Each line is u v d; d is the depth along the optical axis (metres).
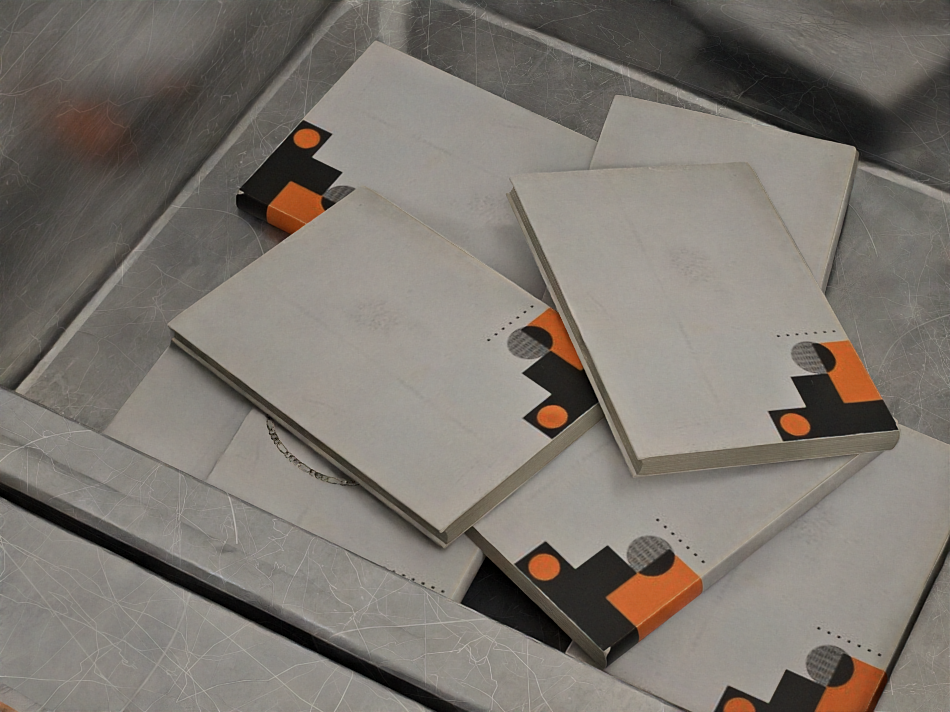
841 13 1.313
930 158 1.354
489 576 1.201
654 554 1.158
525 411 1.188
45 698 0.860
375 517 1.186
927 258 1.337
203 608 0.884
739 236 1.271
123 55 1.241
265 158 1.375
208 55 1.326
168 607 0.884
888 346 1.298
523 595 1.195
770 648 1.161
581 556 1.156
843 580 1.186
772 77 1.372
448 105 1.383
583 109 1.403
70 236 1.261
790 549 1.197
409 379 1.208
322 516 1.186
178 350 1.268
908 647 1.180
